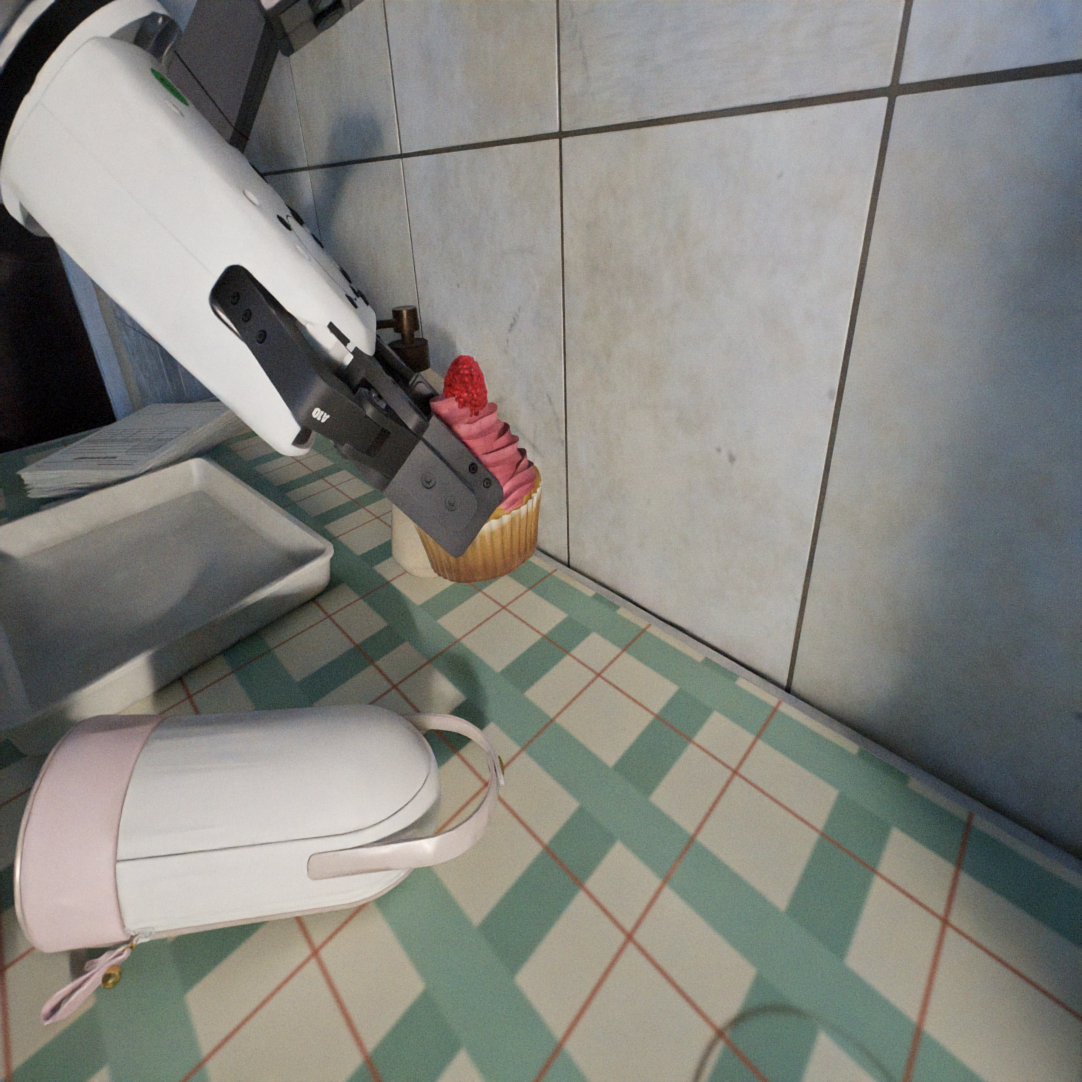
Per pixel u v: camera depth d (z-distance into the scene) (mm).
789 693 354
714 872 254
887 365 260
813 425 292
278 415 177
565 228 373
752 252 289
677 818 276
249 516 540
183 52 172
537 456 465
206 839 215
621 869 257
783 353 293
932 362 247
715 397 329
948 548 264
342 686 361
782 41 252
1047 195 206
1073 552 231
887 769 294
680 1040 205
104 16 152
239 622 391
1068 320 212
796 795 284
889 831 266
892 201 240
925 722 296
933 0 213
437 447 207
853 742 308
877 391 266
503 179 401
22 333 1731
